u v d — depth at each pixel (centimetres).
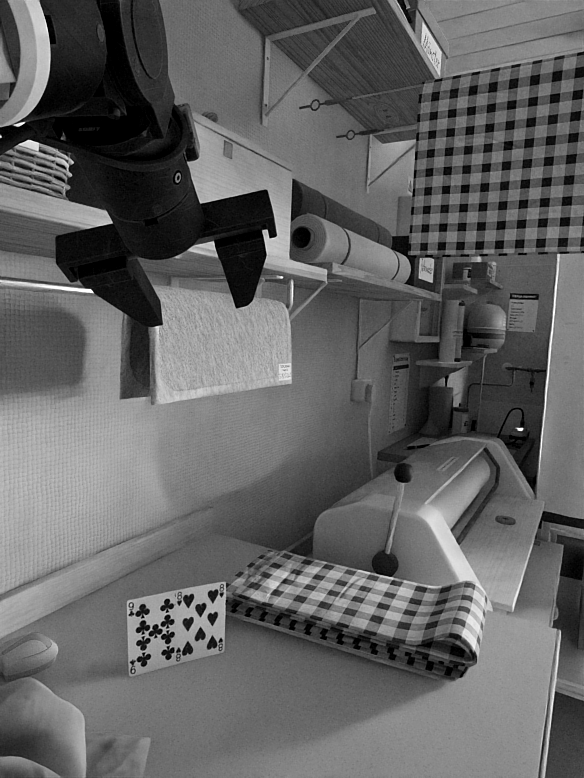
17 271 66.2
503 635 72.3
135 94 24.3
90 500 79.4
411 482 110.6
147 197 30.2
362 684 61.0
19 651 59.9
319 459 147.5
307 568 81.7
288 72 115.9
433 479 113.6
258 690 59.3
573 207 94.3
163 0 82.9
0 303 64.7
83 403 76.7
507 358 301.5
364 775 48.6
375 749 51.6
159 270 79.9
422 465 128.6
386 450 190.7
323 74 121.4
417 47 108.7
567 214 94.9
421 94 105.8
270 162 71.5
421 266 145.4
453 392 286.2
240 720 54.7
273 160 72.1
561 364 161.1
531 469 301.2
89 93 21.8
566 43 180.5
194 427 99.0
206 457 103.0
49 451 72.6
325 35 105.2
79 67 19.7
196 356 62.4
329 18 99.4
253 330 73.0
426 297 145.4
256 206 36.2
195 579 84.4
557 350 161.1
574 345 158.9
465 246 103.9
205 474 103.2
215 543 98.5
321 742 52.2
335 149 138.8
